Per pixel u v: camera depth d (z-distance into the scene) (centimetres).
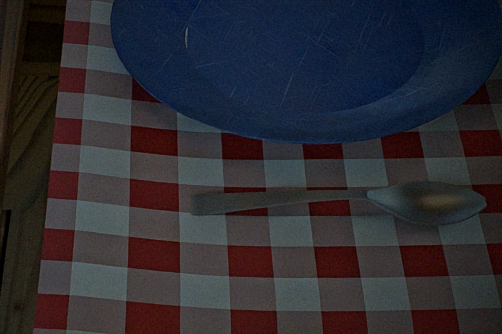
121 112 87.8
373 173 84.6
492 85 90.4
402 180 84.1
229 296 77.4
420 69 91.0
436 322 75.9
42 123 180.6
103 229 80.1
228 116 86.3
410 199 82.4
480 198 81.6
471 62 89.4
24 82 175.9
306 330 75.6
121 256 78.8
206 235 80.7
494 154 85.6
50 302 75.6
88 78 89.6
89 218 80.5
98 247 79.0
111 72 90.4
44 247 78.6
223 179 84.3
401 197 82.3
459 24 92.9
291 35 94.1
